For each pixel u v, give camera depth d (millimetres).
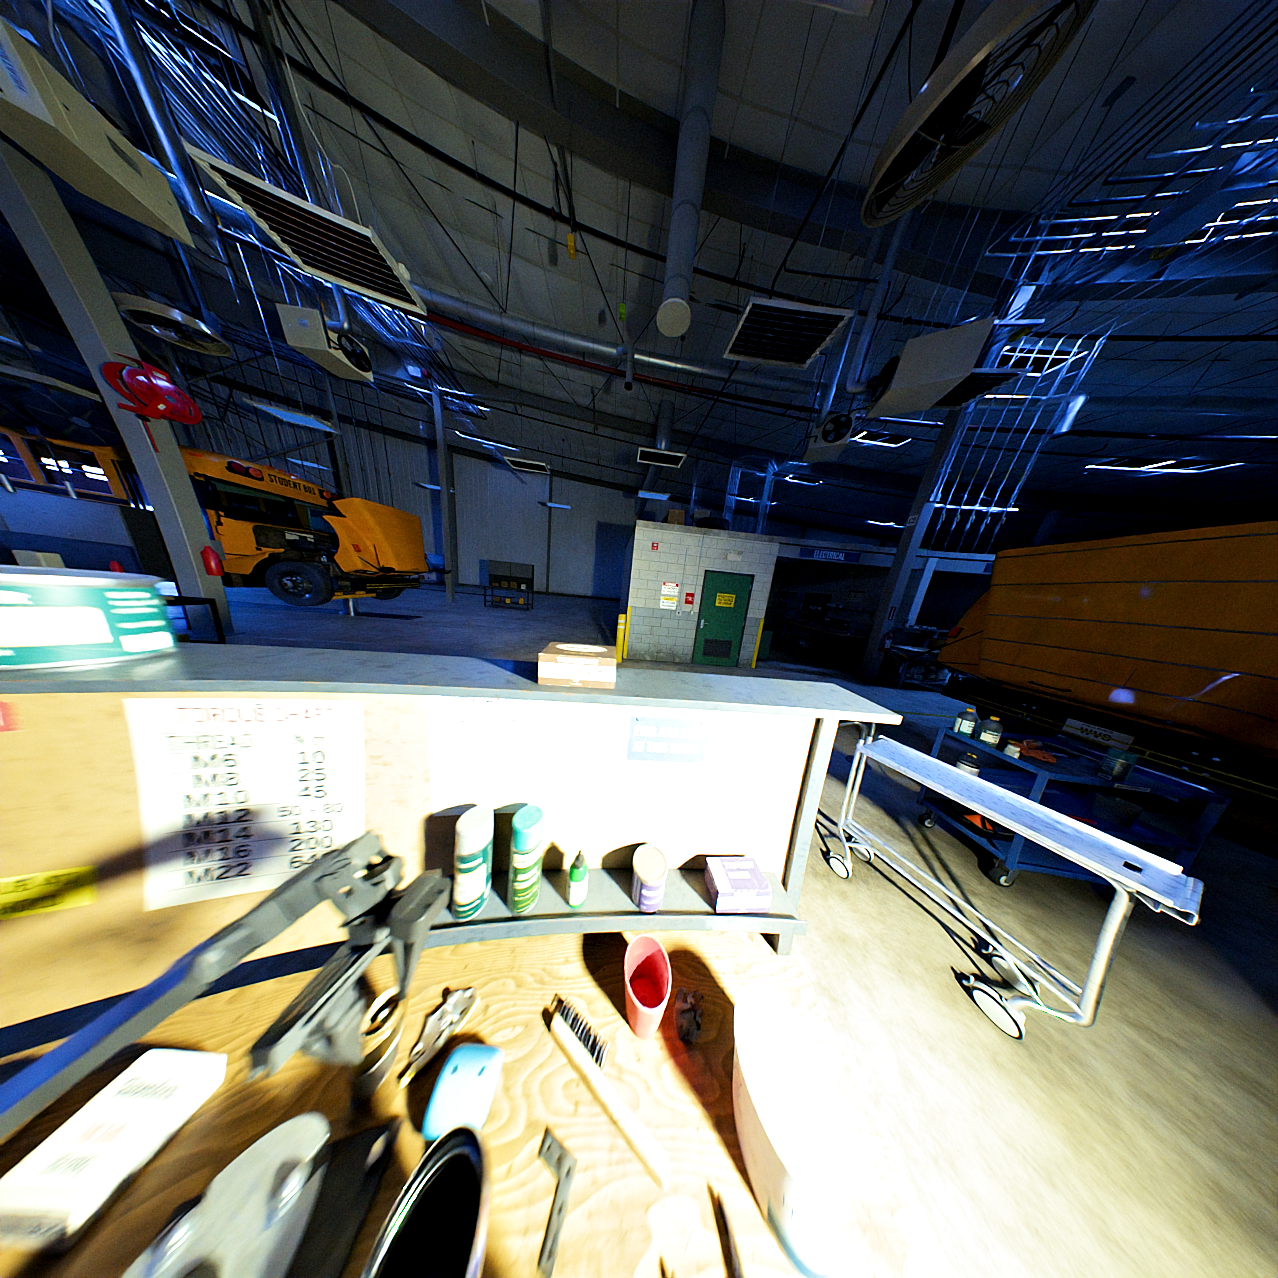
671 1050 635
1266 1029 1766
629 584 6057
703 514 12272
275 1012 671
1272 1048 1705
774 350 3817
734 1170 557
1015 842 1991
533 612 11092
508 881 665
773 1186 517
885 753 1765
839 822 1981
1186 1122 1407
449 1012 651
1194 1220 1235
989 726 2115
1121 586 3011
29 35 3510
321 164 5432
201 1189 549
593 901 641
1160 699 2769
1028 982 1564
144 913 621
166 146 4264
